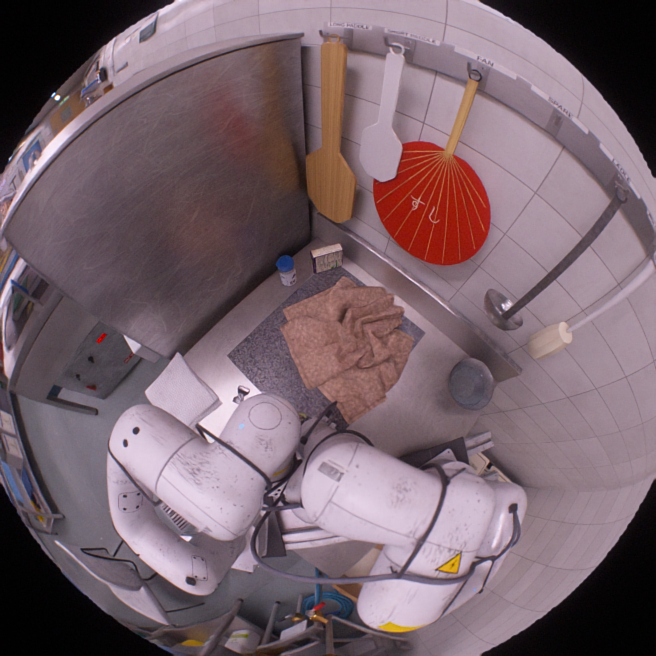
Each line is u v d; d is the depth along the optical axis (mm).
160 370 1362
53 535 615
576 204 218
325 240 758
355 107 365
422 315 680
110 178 238
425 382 618
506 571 568
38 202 148
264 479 205
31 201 133
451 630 403
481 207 324
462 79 203
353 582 130
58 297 684
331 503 151
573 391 423
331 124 383
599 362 322
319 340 621
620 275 206
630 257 171
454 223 385
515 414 677
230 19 240
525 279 383
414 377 623
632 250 161
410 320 676
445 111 271
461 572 120
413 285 617
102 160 207
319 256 660
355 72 298
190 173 346
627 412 273
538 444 665
